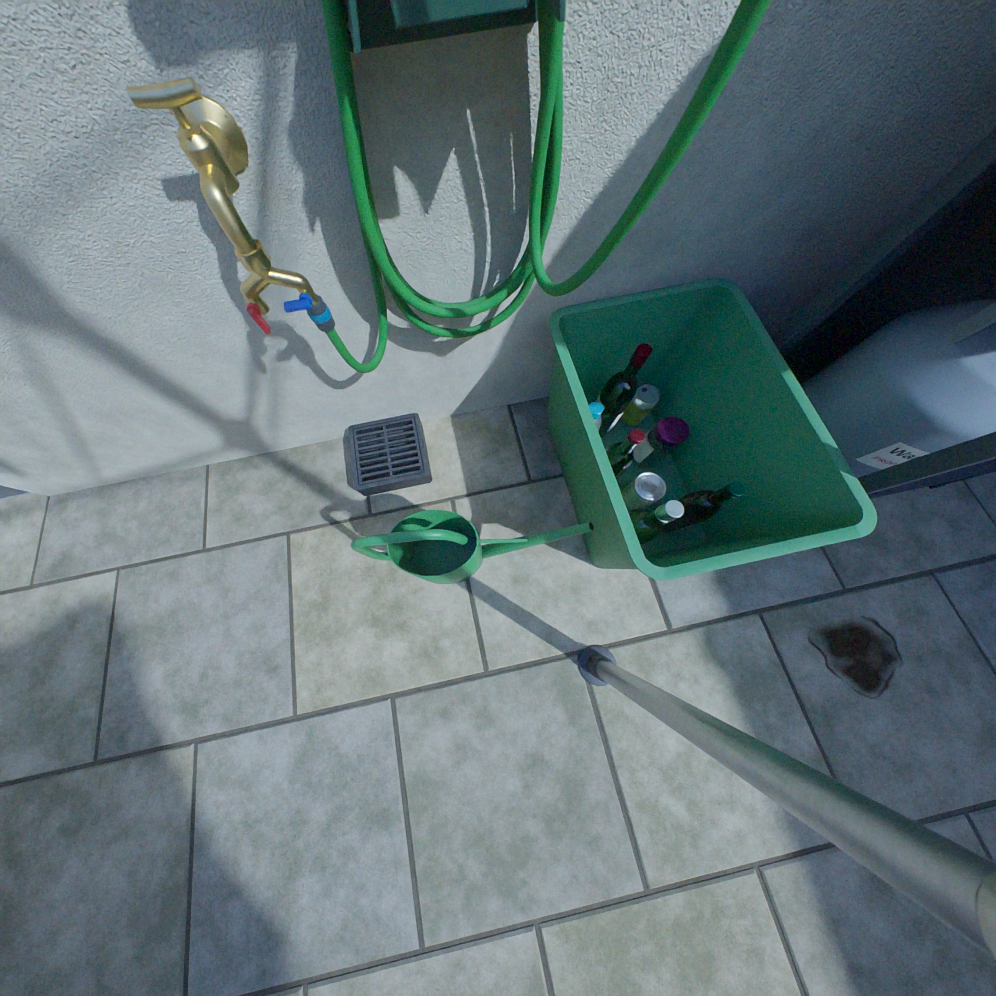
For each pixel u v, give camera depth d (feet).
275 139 1.180
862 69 1.339
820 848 2.099
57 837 2.212
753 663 2.410
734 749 0.988
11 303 1.489
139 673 2.505
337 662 2.490
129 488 2.976
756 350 2.003
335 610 2.605
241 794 2.256
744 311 2.033
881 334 1.789
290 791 2.253
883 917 1.979
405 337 2.131
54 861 2.173
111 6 0.885
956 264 1.693
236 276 1.579
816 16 1.173
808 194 1.790
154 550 2.795
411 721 2.359
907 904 1.994
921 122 1.570
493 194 1.482
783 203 1.809
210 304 1.677
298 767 2.294
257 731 2.367
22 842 2.209
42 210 1.227
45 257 1.360
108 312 1.611
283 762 2.305
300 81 1.070
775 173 1.651
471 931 2.012
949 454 1.406
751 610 2.537
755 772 0.900
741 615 2.529
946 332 1.581
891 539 2.651
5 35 0.893
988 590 2.515
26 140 1.067
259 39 0.981
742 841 2.105
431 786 2.239
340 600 2.627
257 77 1.045
